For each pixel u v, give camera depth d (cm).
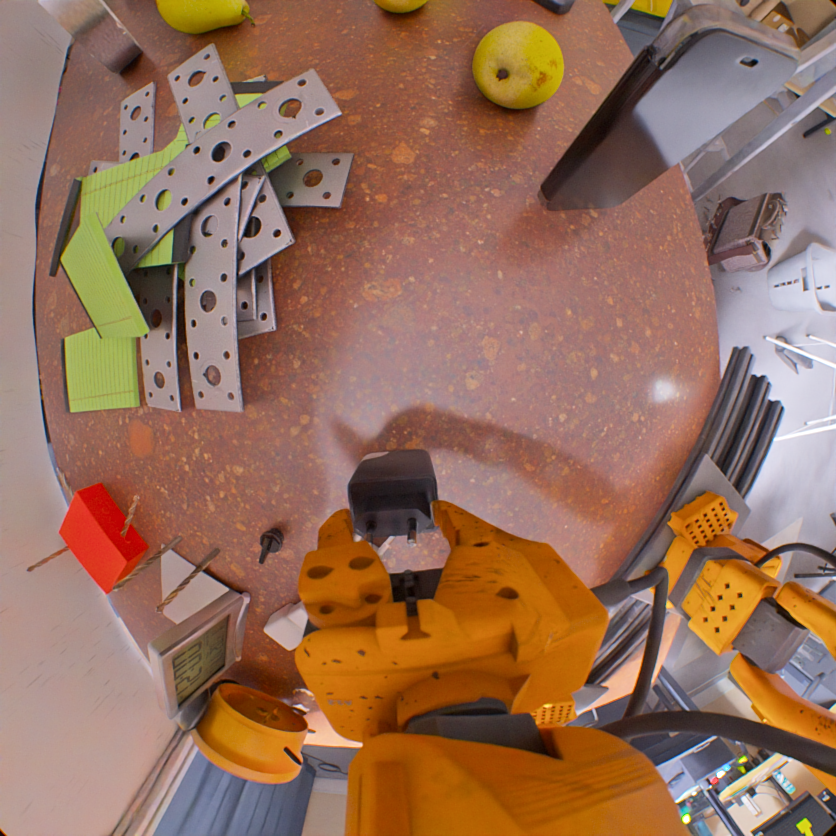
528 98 13.7
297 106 16.1
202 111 10.6
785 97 18.9
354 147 17.0
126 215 11.2
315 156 14.3
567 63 15.4
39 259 16.6
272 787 81.6
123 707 17.7
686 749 26.3
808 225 78.5
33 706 9.6
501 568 6.0
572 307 19.0
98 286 11.9
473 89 16.2
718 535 17.2
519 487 20.6
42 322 17.7
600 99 16.0
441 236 18.2
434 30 14.8
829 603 5.4
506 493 20.7
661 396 19.9
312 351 19.1
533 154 17.2
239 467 20.1
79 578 19.4
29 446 17.3
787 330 88.1
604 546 21.6
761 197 60.2
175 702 13.5
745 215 66.7
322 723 24.9
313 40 14.7
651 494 21.1
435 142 17.0
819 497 104.9
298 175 14.7
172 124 15.6
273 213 13.5
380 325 19.0
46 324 17.7
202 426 19.6
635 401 19.9
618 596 7.0
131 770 13.9
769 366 90.7
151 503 20.5
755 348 89.4
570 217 18.0
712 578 11.7
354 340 19.1
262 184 12.9
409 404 19.7
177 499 20.4
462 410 19.8
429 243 18.3
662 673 45.2
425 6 14.2
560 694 5.0
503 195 17.8
